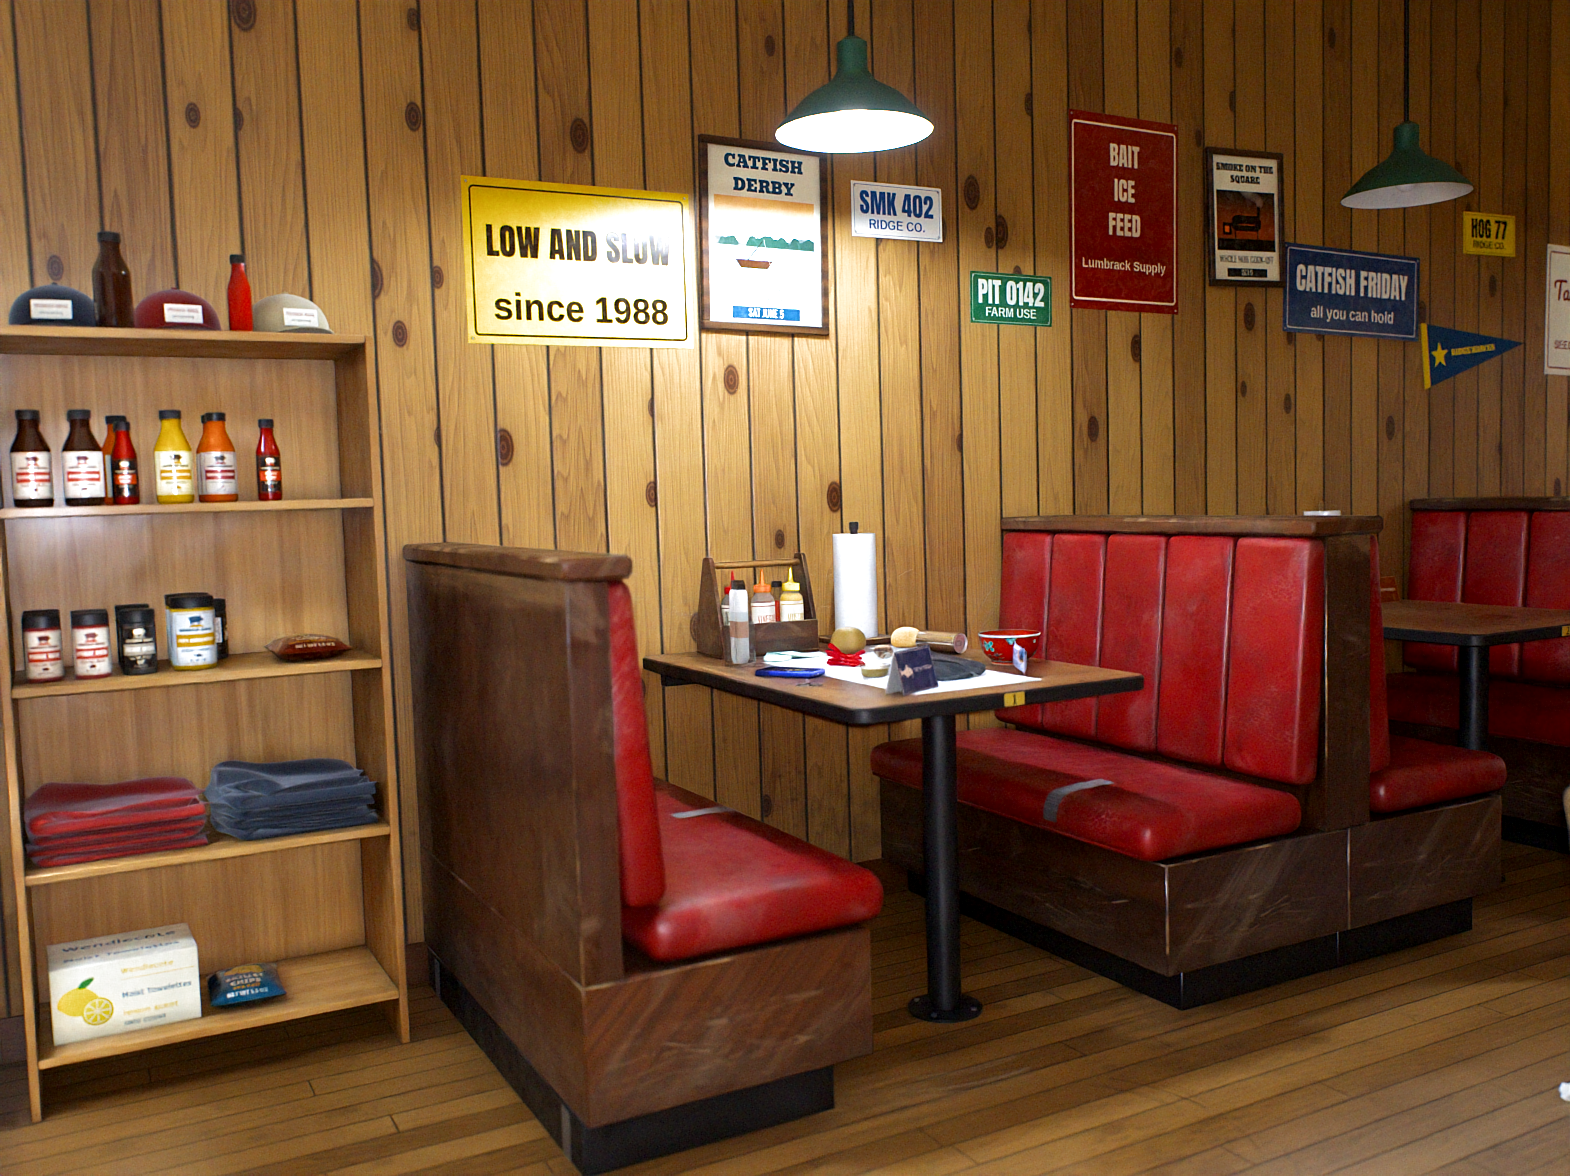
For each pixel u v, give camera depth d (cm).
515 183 333.4
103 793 289.5
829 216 375.8
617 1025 231.9
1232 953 301.6
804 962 249.0
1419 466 498.7
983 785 339.6
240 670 275.4
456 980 305.2
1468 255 505.8
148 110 294.4
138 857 270.9
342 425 310.4
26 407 285.4
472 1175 236.3
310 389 312.2
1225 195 444.7
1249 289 453.3
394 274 320.9
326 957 316.1
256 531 308.3
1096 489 426.3
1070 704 377.2
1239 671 324.2
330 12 311.1
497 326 333.0
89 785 289.8
